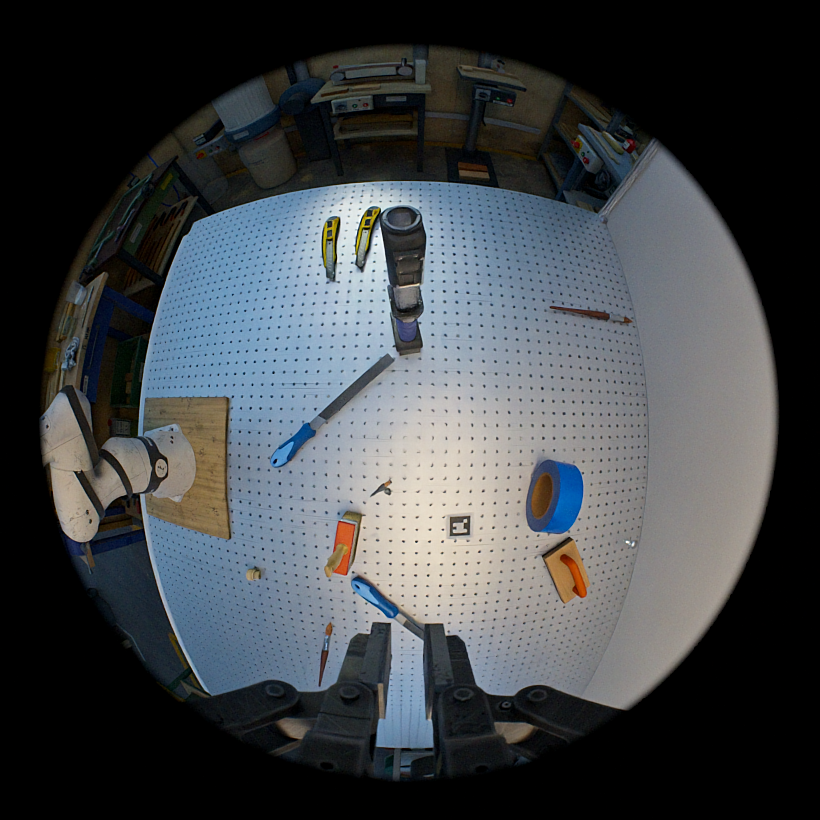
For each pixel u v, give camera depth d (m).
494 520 0.542
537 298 0.585
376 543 0.540
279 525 0.544
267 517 0.545
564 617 0.514
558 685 0.485
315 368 0.573
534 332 0.577
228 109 0.668
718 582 0.213
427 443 0.558
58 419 0.172
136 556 1.332
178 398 0.560
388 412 0.564
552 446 0.555
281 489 0.551
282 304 0.588
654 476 0.516
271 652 0.509
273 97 0.909
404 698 0.494
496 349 0.574
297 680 0.499
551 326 0.579
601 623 0.507
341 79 0.739
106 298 0.680
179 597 0.519
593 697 0.409
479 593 0.527
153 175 0.698
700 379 0.369
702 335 0.347
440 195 0.616
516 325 0.579
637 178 0.383
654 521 0.487
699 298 0.333
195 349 0.582
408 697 0.494
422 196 0.615
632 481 0.544
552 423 0.559
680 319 0.411
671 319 0.442
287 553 0.538
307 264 0.597
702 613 0.217
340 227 0.607
